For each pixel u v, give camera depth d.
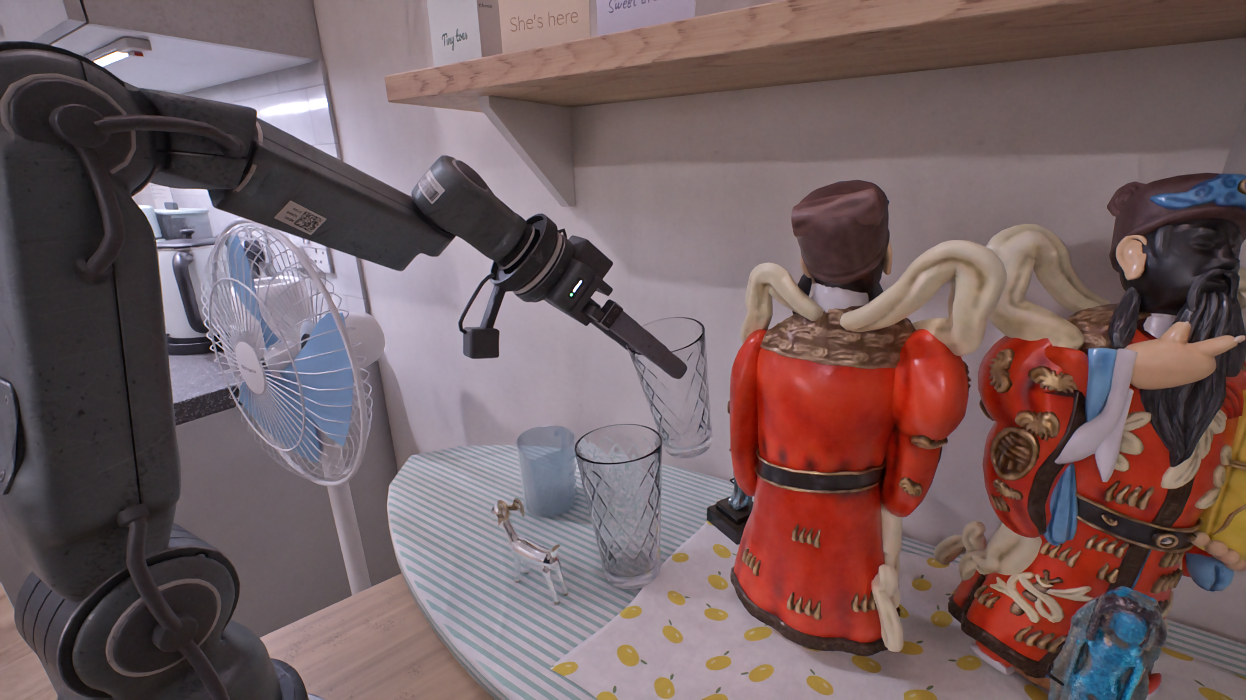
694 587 0.485
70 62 0.204
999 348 0.357
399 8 0.800
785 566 0.401
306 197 0.300
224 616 0.276
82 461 0.218
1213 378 0.292
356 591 0.941
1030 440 0.340
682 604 0.466
